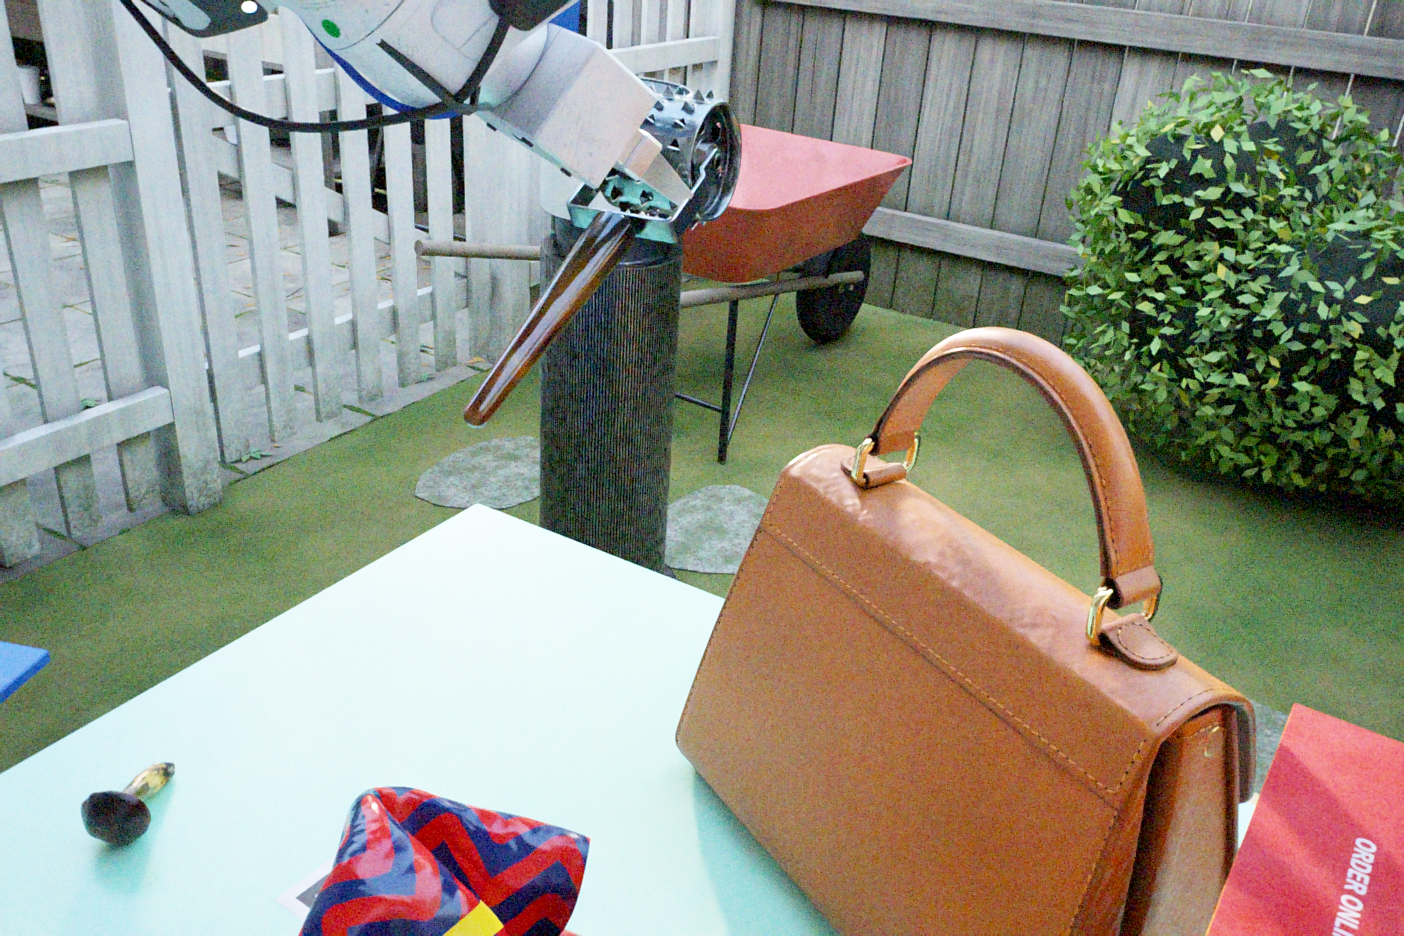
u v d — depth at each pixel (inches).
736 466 111.81
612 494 81.02
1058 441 121.91
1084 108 131.28
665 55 137.48
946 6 133.50
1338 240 98.62
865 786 21.59
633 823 25.42
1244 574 100.00
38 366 83.41
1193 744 17.99
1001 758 19.24
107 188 84.03
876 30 140.17
